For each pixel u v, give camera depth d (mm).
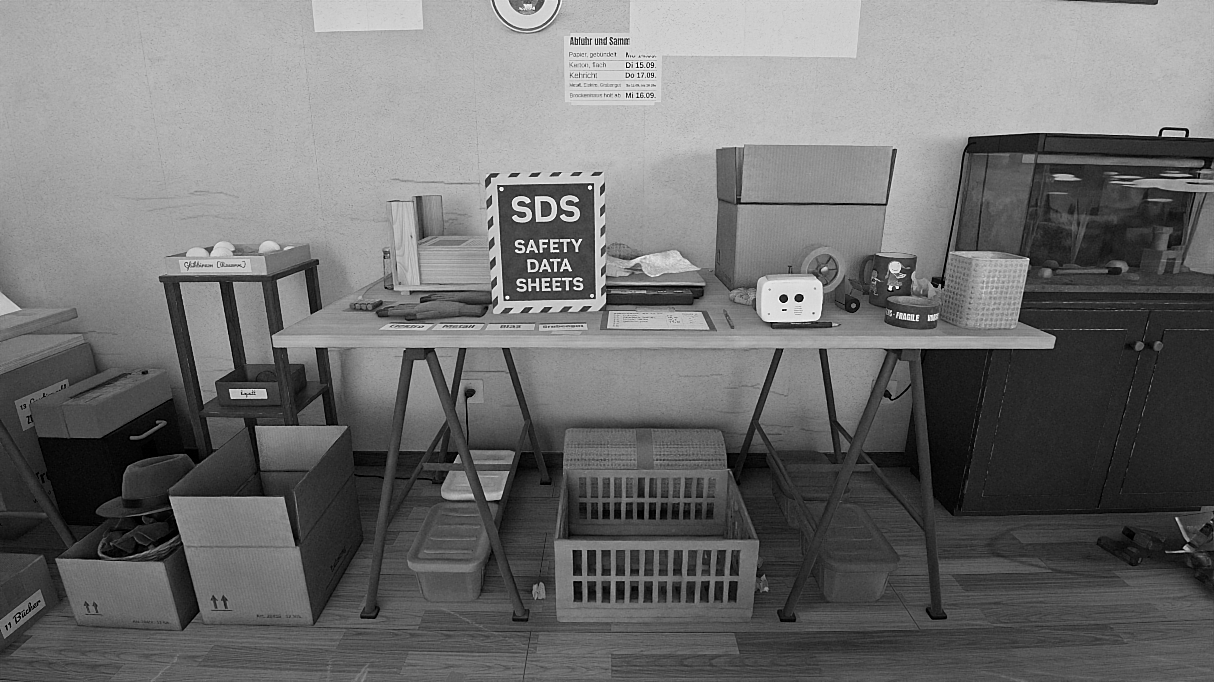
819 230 1525
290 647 1378
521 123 1892
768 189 1492
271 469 1718
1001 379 1698
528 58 1837
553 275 1354
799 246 1537
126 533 1393
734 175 1501
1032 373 1688
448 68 1847
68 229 1996
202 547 1376
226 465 1563
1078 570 1625
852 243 1533
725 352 2101
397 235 1528
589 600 1458
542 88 1862
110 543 1399
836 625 1450
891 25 1799
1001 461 1768
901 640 1399
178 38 1824
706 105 1872
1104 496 1805
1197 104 1846
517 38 1821
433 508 1706
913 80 1843
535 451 2070
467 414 2070
